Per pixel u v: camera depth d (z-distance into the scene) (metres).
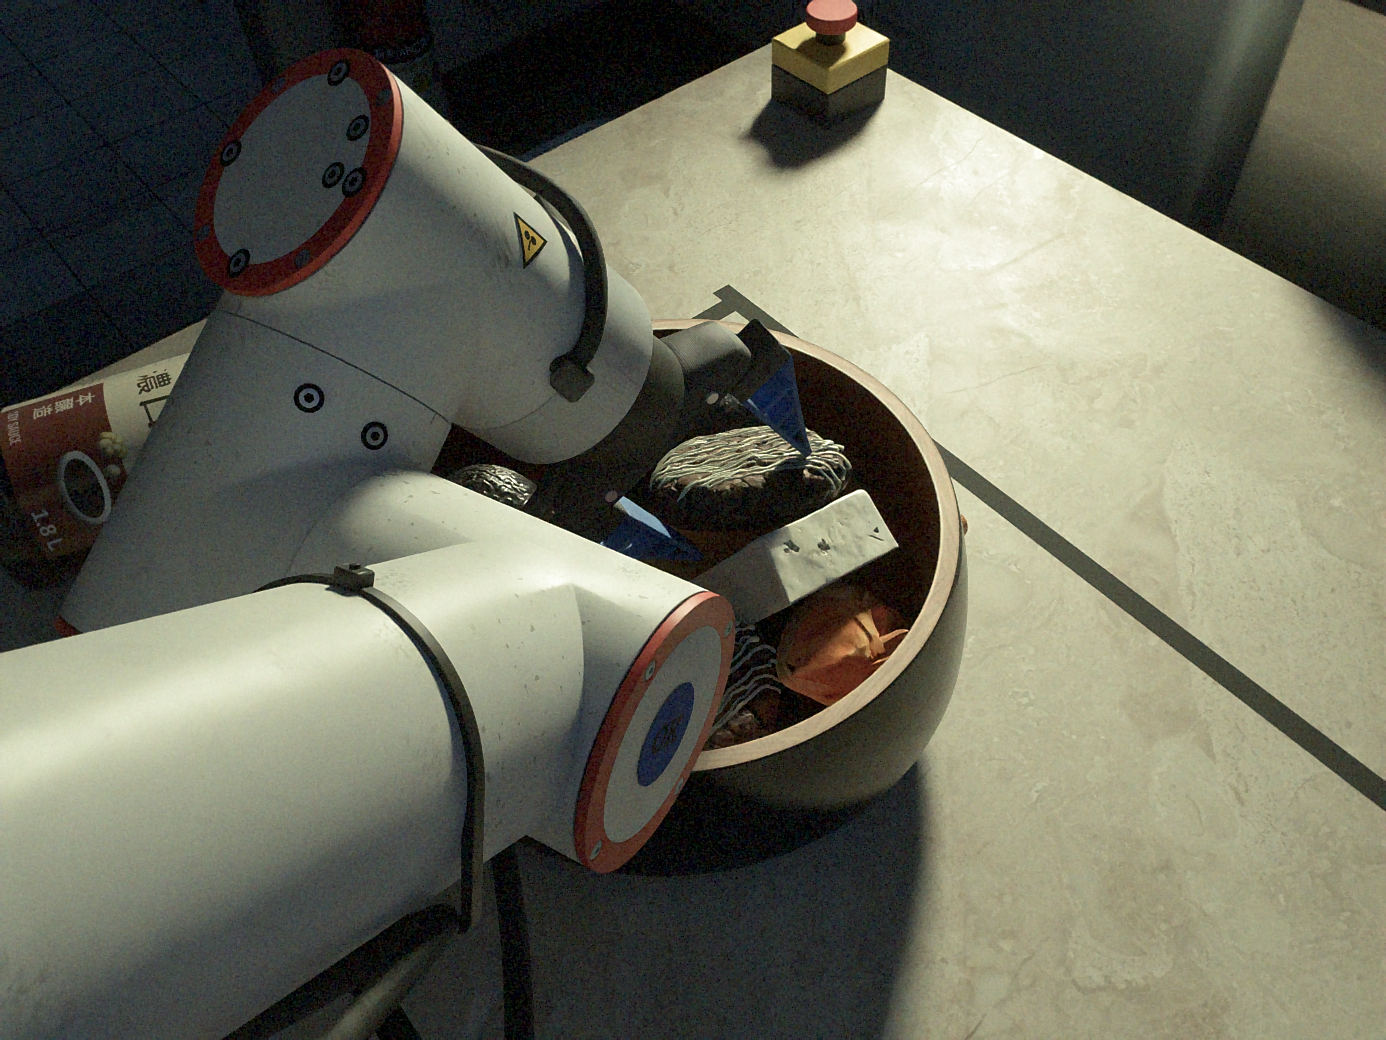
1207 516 0.712
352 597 0.251
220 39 2.074
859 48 0.960
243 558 0.326
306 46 2.037
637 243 0.901
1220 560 0.691
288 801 0.201
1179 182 1.110
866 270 0.869
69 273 2.068
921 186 0.930
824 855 0.589
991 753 0.620
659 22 2.437
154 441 0.349
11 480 0.640
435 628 0.256
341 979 0.258
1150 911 0.564
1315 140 0.857
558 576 0.307
